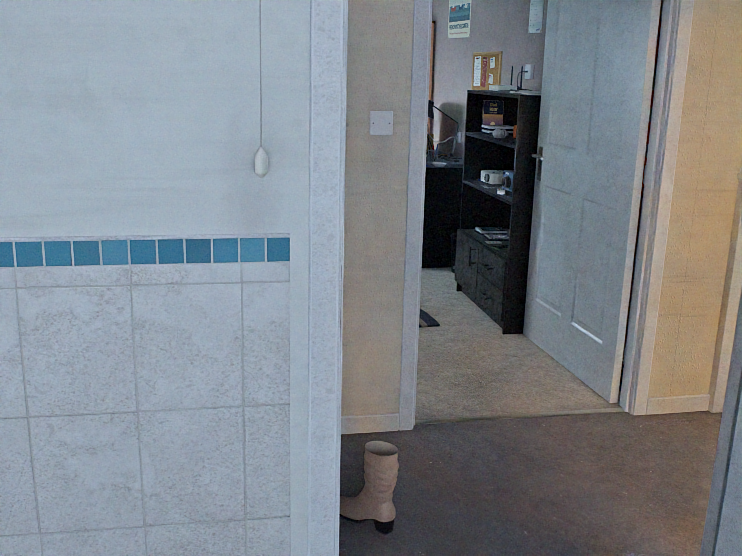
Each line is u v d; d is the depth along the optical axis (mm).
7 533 1548
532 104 4114
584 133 3647
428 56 2862
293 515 1662
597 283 3582
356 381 3135
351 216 2961
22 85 1354
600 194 3525
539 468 2930
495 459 2991
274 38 1412
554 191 3985
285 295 1530
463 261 5044
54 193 1410
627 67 3281
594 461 2991
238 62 1411
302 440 1622
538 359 4048
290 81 1437
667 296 3300
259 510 1637
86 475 1548
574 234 3778
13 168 1386
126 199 1436
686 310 3334
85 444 1531
